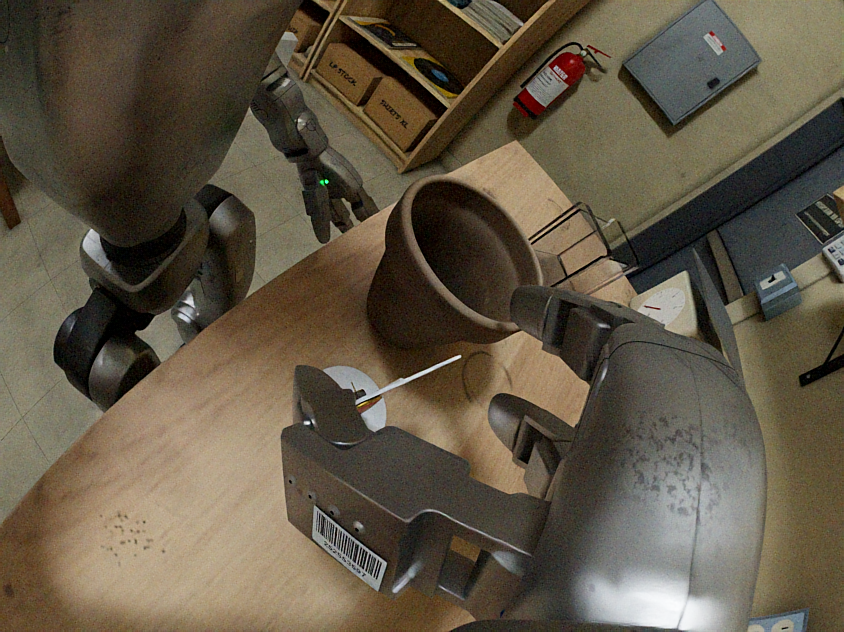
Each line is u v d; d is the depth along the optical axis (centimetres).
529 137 165.7
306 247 128.6
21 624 5.1
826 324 36.0
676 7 84.0
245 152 128.8
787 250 73.8
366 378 24.5
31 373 59.3
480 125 175.3
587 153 154.4
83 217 13.7
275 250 120.9
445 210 25.0
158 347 86.9
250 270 50.7
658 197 145.8
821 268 42.0
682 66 96.2
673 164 131.9
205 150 20.0
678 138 123.2
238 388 19.9
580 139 152.0
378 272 23.9
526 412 16.0
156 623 11.1
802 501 24.1
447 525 5.5
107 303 26.7
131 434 15.1
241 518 16.9
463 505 5.8
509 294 25.2
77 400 66.8
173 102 12.6
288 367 22.2
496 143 177.2
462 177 42.6
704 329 40.6
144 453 15.2
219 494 16.8
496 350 33.3
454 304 18.1
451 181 22.8
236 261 44.3
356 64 148.1
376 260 29.7
